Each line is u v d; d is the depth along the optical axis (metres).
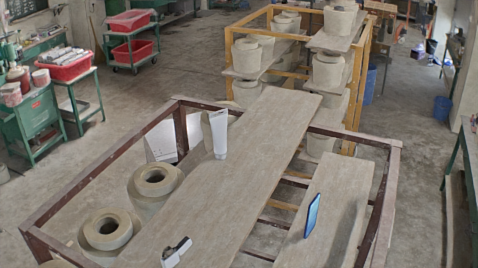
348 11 1.957
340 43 1.890
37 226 0.813
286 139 1.089
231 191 0.894
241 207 0.845
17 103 3.042
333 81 1.956
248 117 1.202
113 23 5.070
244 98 2.231
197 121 2.514
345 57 2.088
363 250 1.351
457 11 6.253
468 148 2.295
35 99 3.302
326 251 1.024
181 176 1.101
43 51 4.918
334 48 1.813
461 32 4.507
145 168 1.084
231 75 2.132
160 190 1.013
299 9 2.695
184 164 1.396
